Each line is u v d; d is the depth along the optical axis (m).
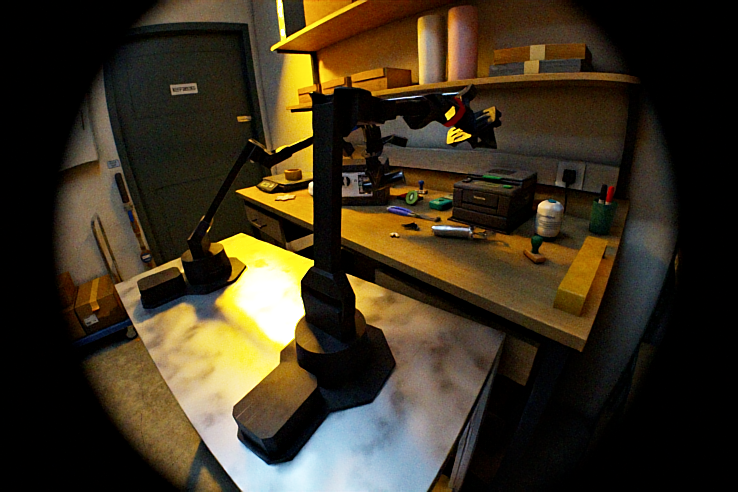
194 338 0.565
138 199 1.890
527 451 0.987
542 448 0.985
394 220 0.968
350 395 0.421
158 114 1.896
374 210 1.084
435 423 0.377
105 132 1.631
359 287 0.709
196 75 1.994
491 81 0.759
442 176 1.248
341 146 0.375
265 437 0.320
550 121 0.874
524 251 0.678
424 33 0.915
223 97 2.180
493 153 1.020
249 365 0.495
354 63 1.443
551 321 0.460
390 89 1.037
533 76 0.673
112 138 1.674
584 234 0.763
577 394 1.073
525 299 0.524
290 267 0.830
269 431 0.327
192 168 2.171
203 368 0.489
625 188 0.742
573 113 0.813
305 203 1.240
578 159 0.847
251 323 0.605
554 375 0.503
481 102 1.030
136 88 1.741
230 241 1.048
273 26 1.893
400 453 0.342
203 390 0.443
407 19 1.128
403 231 0.873
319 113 0.365
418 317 0.591
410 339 0.534
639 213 0.753
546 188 0.937
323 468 0.328
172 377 0.467
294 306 0.654
